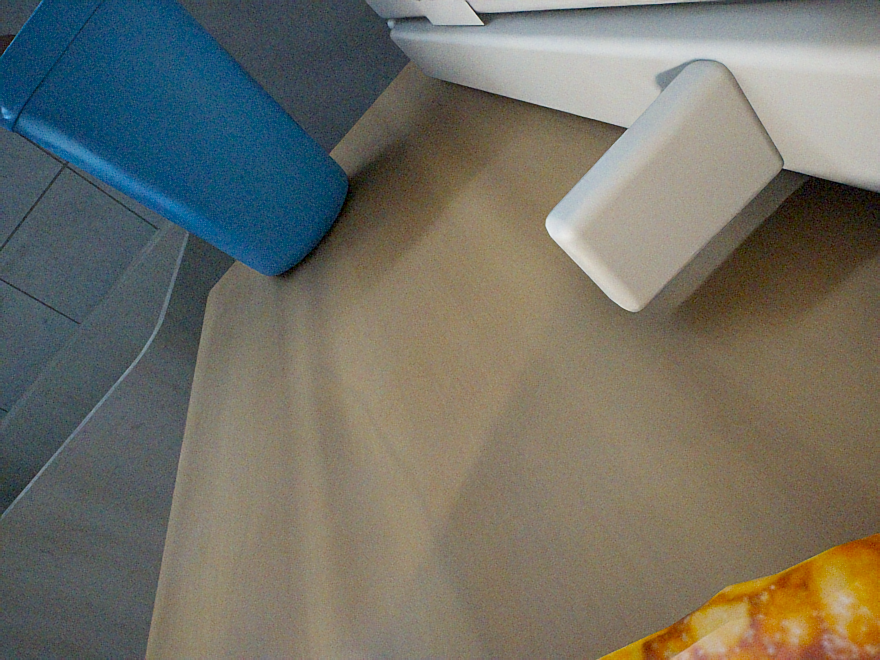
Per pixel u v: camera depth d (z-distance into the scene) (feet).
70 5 0.521
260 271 0.728
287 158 0.653
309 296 0.634
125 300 2.696
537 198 0.417
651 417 0.252
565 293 0.337
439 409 0.359
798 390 0.215
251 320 0.733
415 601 0.287
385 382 0.422
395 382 0.413
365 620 0.303
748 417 0.222
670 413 0.246
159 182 0.613
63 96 0.550
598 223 0.234
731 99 0.227
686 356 0.256
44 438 2.896
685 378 0.251
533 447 0.289
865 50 0.172
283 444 0.481
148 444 1.573
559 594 0.236
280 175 0.650
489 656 0.242
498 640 0.243
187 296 1.728
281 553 0.393
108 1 0.534
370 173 0.727
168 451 1.601
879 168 0.203
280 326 0.646
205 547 0.476
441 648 0.261
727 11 0.231
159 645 0.440
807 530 0.188
